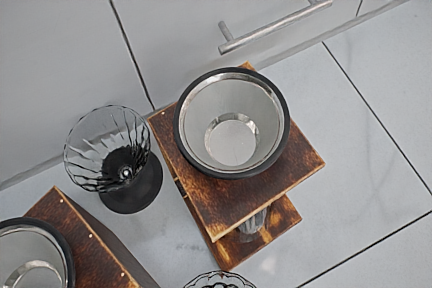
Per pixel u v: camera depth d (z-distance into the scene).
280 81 0.666
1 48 0.369
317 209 0.563
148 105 0.553
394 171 0.581
